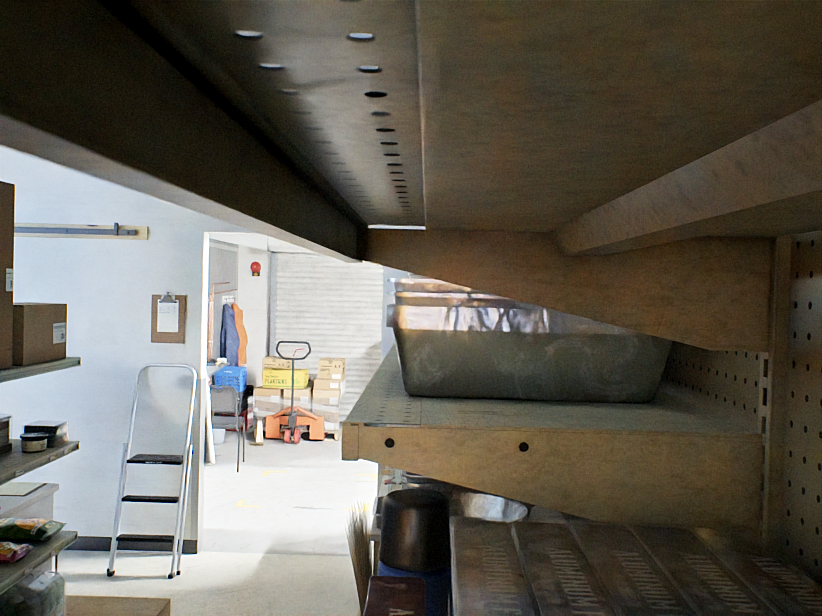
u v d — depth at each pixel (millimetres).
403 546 788
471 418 754
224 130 246
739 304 702
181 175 205
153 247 5418
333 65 202
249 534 5916
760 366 717
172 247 5415
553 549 615
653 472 712
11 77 121
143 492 5454
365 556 2985
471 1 147
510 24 159
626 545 630
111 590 4775
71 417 5455
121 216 5419
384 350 5395
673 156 305
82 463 5459
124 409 5445
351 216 598
